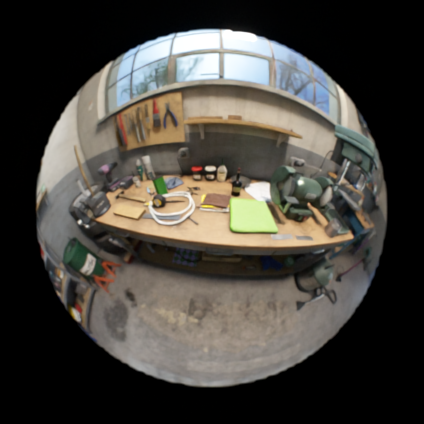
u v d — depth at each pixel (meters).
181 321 0.625
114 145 0.644
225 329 0.579
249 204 0.483
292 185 0.328
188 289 0.873
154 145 0.668
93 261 0.689
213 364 0.261
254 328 0.554
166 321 0.604
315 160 0.563
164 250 1.040
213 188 0.642
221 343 0.466
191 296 0.822
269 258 0.955
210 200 0.514
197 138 0.623
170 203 0.521
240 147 0.635
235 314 0.687
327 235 0.340
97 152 0.664
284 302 0.696
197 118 0.441
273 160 0.655
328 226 0.338
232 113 0.492
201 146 0.660
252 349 0.371
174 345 0.416
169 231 0.385
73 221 0.614
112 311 0.497
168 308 0.708
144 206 0.501
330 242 0.308
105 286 0.692
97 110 0.345
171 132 0.584
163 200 0.471
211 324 0.621
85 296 0.385
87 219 0.336
